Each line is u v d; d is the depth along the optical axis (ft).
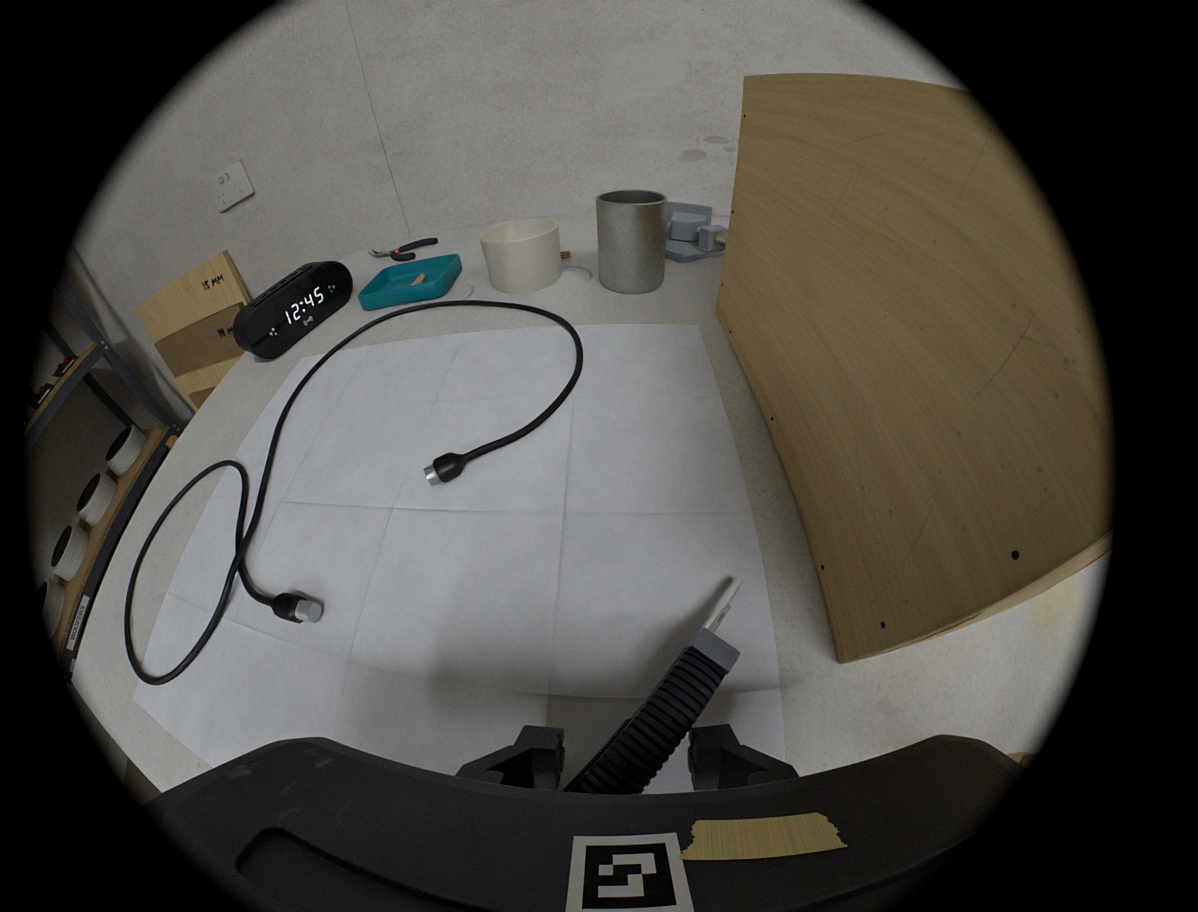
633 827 0.177
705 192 1.491
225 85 0.791
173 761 0.322
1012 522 0.167
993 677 0.316
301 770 0.197
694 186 1.474
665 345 0.867
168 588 0.551
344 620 0.516
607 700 0.430
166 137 0.866
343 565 0.578
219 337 2.038
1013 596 0.180
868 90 0.207
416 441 0.743
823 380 0.471
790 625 0.459
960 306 0.205
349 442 0.765
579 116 1.247
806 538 0.537
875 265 0.312
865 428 0.381
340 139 1.244
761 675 0.422
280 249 1.708
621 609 0.505
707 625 0.476
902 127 0.191
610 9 0.819
